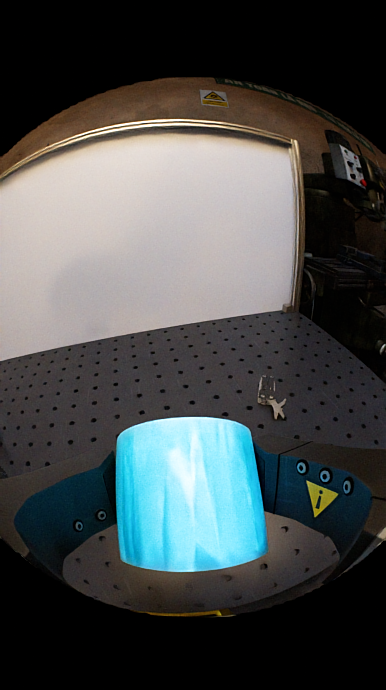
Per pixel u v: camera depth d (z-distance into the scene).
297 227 0.670
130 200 0.539
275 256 0.732
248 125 0.981
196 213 0.605
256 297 0.793
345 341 1.133
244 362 0.592
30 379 0.555
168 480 0.059
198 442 0.067
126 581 0.165
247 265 0.726
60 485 0.051
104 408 0.475
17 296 0.565
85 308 0.659
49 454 0.361
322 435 0.383
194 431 0.069
